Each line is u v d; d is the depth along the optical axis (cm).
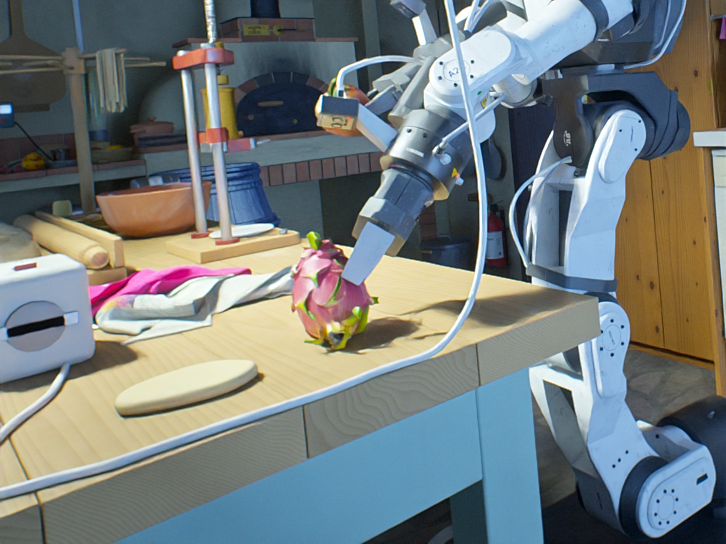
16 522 45.4
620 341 124.3
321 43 415.8
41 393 66.0
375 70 487.5
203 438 53.7
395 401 63.9
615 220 130.2
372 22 487.1
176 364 70.9
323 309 71.6
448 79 83.7
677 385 251.6
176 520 57.0
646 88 135.8
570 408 134.8
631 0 101.1
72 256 113.2
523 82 93.2
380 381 63.0
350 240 495.6
